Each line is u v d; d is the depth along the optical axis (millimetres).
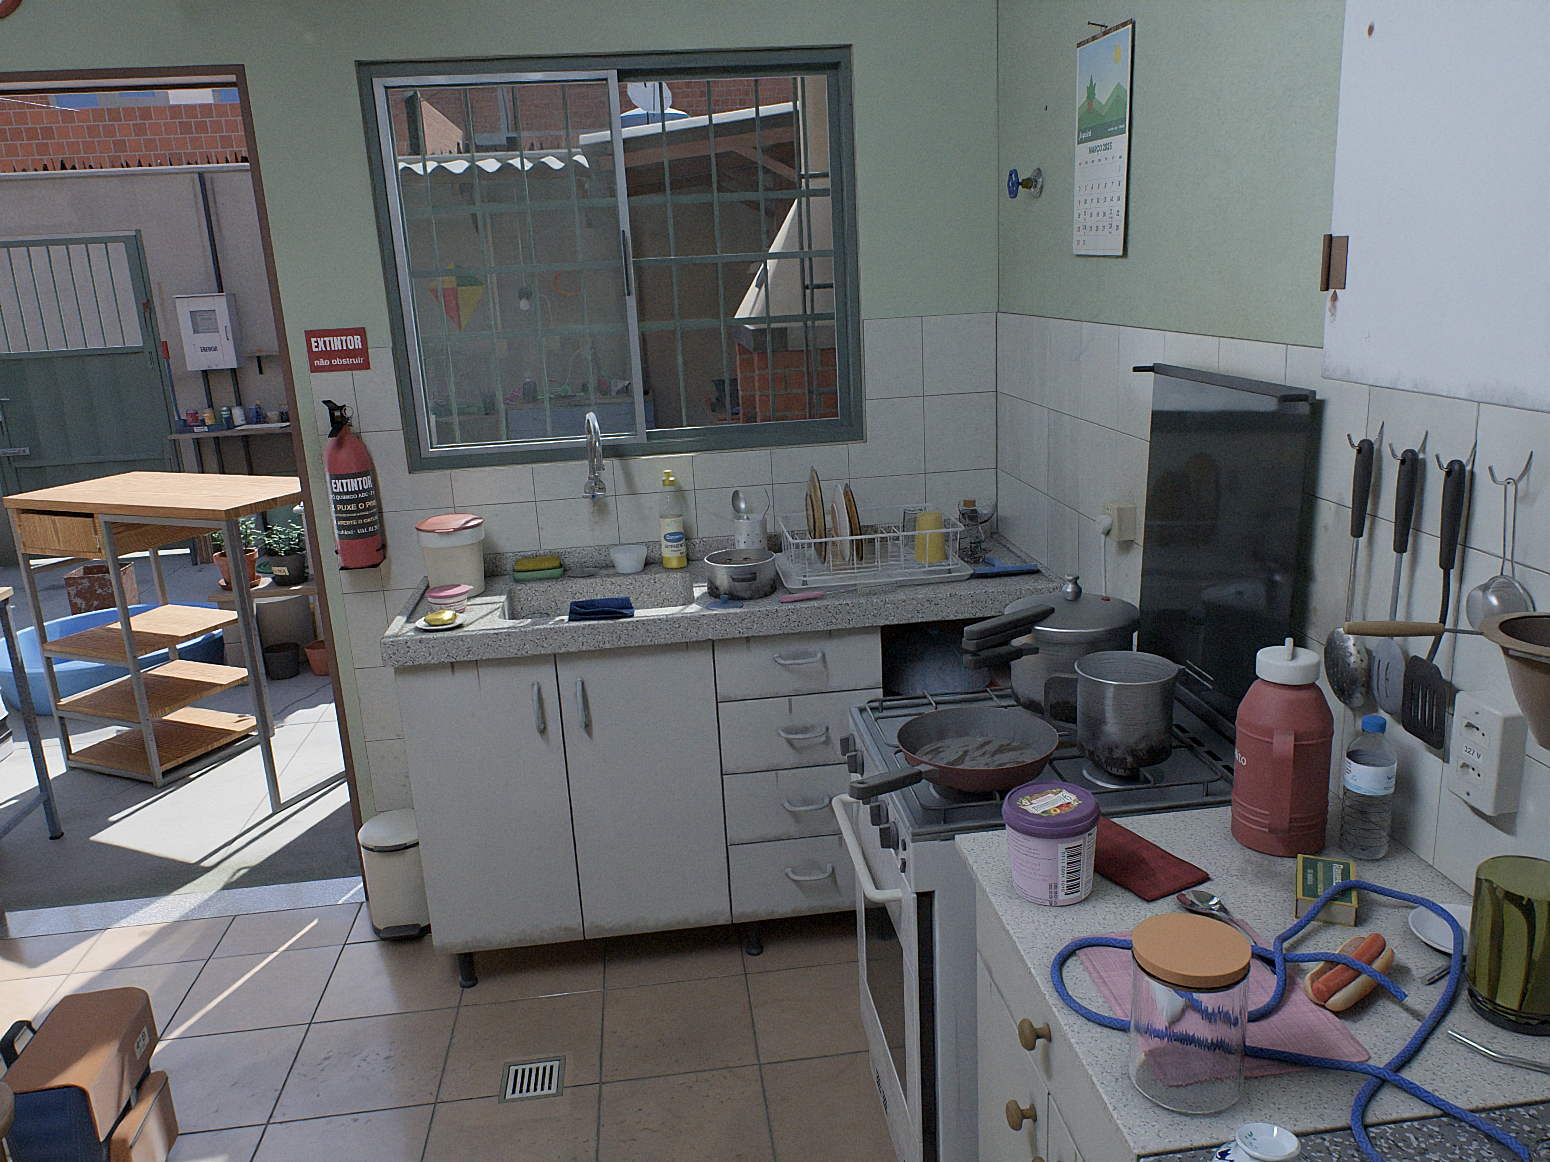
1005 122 2844
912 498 3102
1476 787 1298
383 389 2874
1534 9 779
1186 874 1432
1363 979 1183
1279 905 1374
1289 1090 1075
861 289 2962
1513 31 799
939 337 3004
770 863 2752
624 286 2936
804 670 2642
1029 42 2634
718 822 2710
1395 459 1446
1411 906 1357
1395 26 919
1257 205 1732
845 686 2664
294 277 2794
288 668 5063
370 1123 2358
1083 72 2322
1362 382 998
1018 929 1353
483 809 2633
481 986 2795
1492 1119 1027
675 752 2654
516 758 2613
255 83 2682
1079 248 2412
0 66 2615
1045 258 2646
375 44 2692
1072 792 1427
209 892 3300
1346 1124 1031
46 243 7092
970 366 3033
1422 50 890
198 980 2880
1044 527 2770
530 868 2682
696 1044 2546
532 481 2972
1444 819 1408
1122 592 2332
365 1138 2317
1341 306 1019
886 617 2597
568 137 2834
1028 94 2667
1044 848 1370
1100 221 2291
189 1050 2615
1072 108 2417
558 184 7359
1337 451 1566
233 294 7283
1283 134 1649
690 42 2770
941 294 2986
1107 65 2204
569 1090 2423
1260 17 1683
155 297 7246
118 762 4086
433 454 2974
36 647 5248
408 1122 2355
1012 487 2988
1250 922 1342
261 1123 2374
